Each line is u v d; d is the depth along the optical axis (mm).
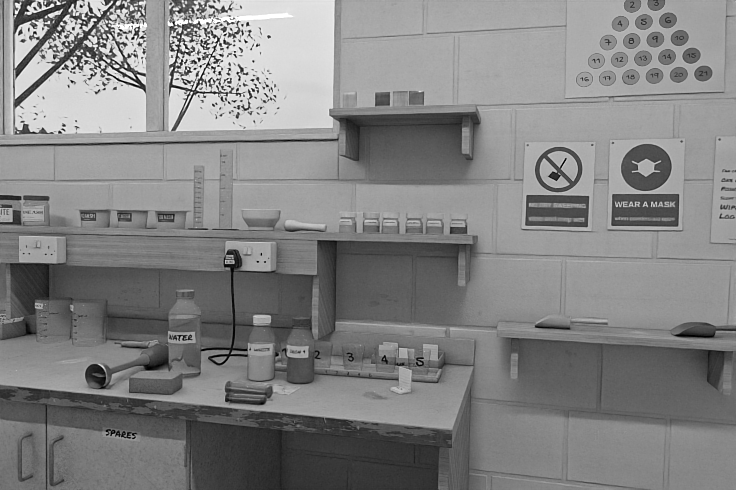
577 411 1808
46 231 2005
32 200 2152
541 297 1821
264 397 1419
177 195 2107
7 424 1574
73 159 2204
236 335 2046
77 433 1522
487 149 1845
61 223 2226
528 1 1800
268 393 1465
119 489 1498
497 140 1837
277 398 1474
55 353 1925
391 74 1908
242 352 1991
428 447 1921
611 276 1771
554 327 1715
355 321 1969
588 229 1778
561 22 1779
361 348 1940
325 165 1971
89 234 1966
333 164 1965
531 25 1800
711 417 1720
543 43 1794
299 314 2011
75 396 1497
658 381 1750
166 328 2110
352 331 1969
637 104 1740
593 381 1794
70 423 1526
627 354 1768
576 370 1804
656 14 1714
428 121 1815
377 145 1927
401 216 1917
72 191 2210
